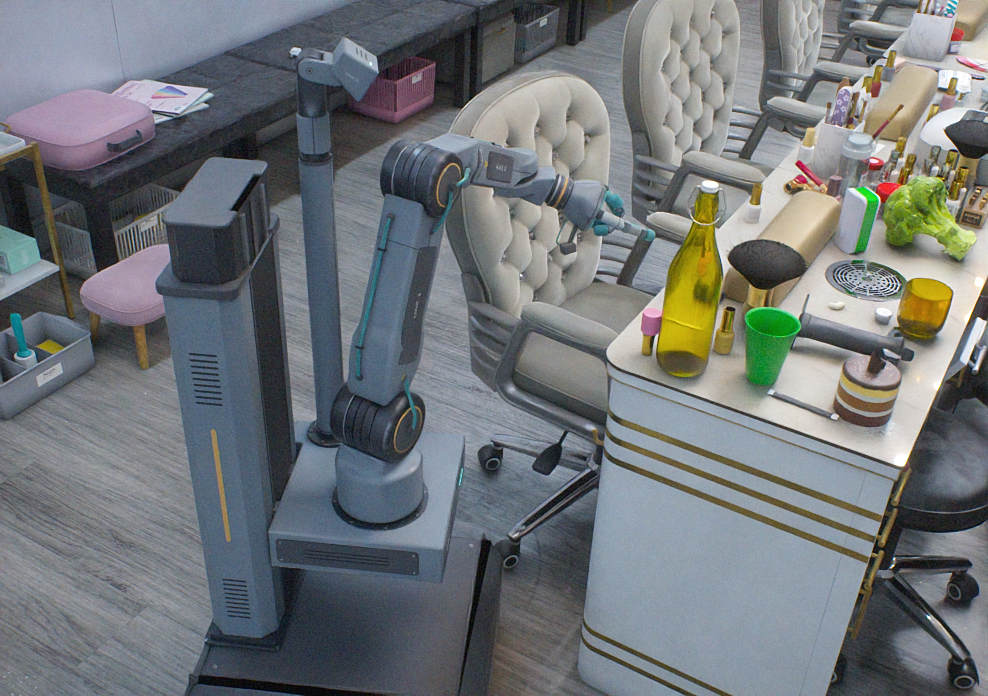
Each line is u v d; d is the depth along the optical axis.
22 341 2.838
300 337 3.170
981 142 2.197
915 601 2.211
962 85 2.765
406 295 1.625
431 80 4.643
